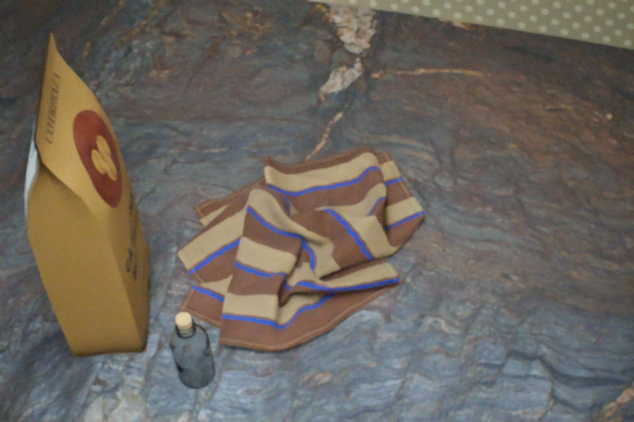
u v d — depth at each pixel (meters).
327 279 1.167
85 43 1.457
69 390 1.100
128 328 1.086
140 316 1.093
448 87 1.362
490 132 1.308
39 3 1.523
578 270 1.167
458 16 1.440
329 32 1.442
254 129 1.331
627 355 1.092
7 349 1.136
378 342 1.122
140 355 1.125
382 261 1.181
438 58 1.399
